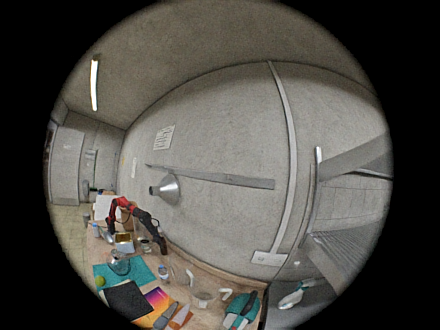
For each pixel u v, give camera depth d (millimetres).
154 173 717
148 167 778
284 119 357
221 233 414
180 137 623
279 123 367
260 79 428
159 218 633
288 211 296
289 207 298
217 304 141
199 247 450
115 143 1833
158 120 860
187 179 542
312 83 260
